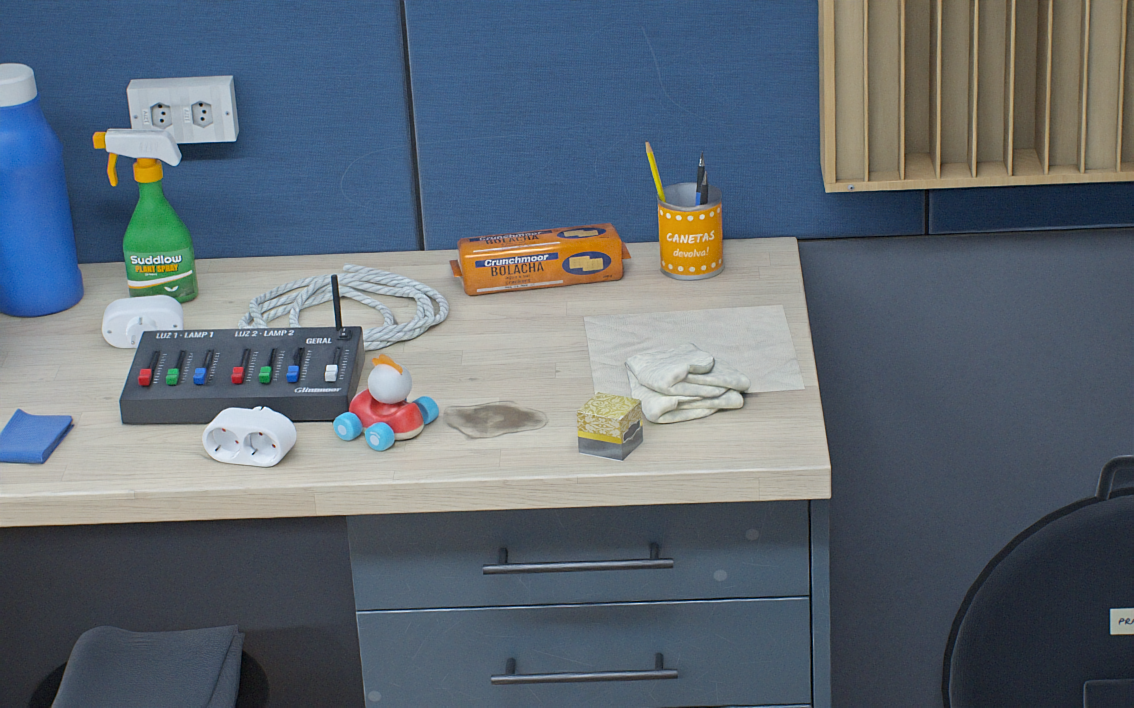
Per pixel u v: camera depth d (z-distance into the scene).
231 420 2.958
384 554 3.003
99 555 3.685
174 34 3.356
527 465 2.936
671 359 3.056
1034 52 3.333
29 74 3.255
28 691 3.783
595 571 3.008
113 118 3.406
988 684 3.615
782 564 3.000
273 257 3.478
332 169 3.431
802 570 3.003
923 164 3.359
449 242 3.472
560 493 2.920
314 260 3.463
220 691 3.376
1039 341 3.519
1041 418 3.568
